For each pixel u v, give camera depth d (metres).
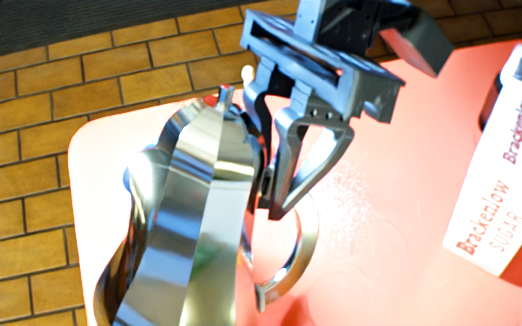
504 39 1.989
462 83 0.769
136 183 0.430
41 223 1.706
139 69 1.956
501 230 0.588
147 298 0.434
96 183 0.714
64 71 1.964
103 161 0.728
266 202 0.484
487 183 0.563
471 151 0.718
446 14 2.046
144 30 2.036
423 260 0.653
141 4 2.088
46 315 1.576
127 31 2.036
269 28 0.442
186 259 0.426
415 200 0.689
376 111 0.392
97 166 0.725
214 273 0.432
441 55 0.459
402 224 0.675
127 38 2.021
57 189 1.756
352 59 0.411
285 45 0.493
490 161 0.548
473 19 2.035
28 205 1.734
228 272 0.435
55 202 1.736
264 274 0.654
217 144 0.410
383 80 0.382
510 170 0.542
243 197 0.423
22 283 1.620
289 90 0.469
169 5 2.081
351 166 0.714
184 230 0.424
